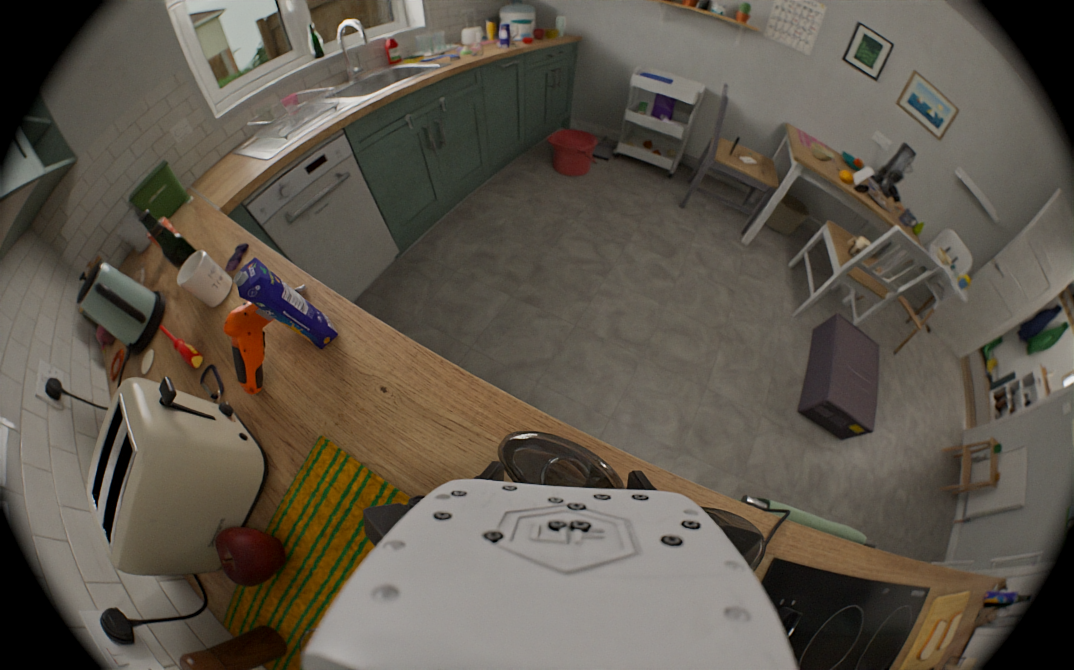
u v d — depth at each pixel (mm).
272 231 805
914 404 1216
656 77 1466
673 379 1322
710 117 1687
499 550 63
